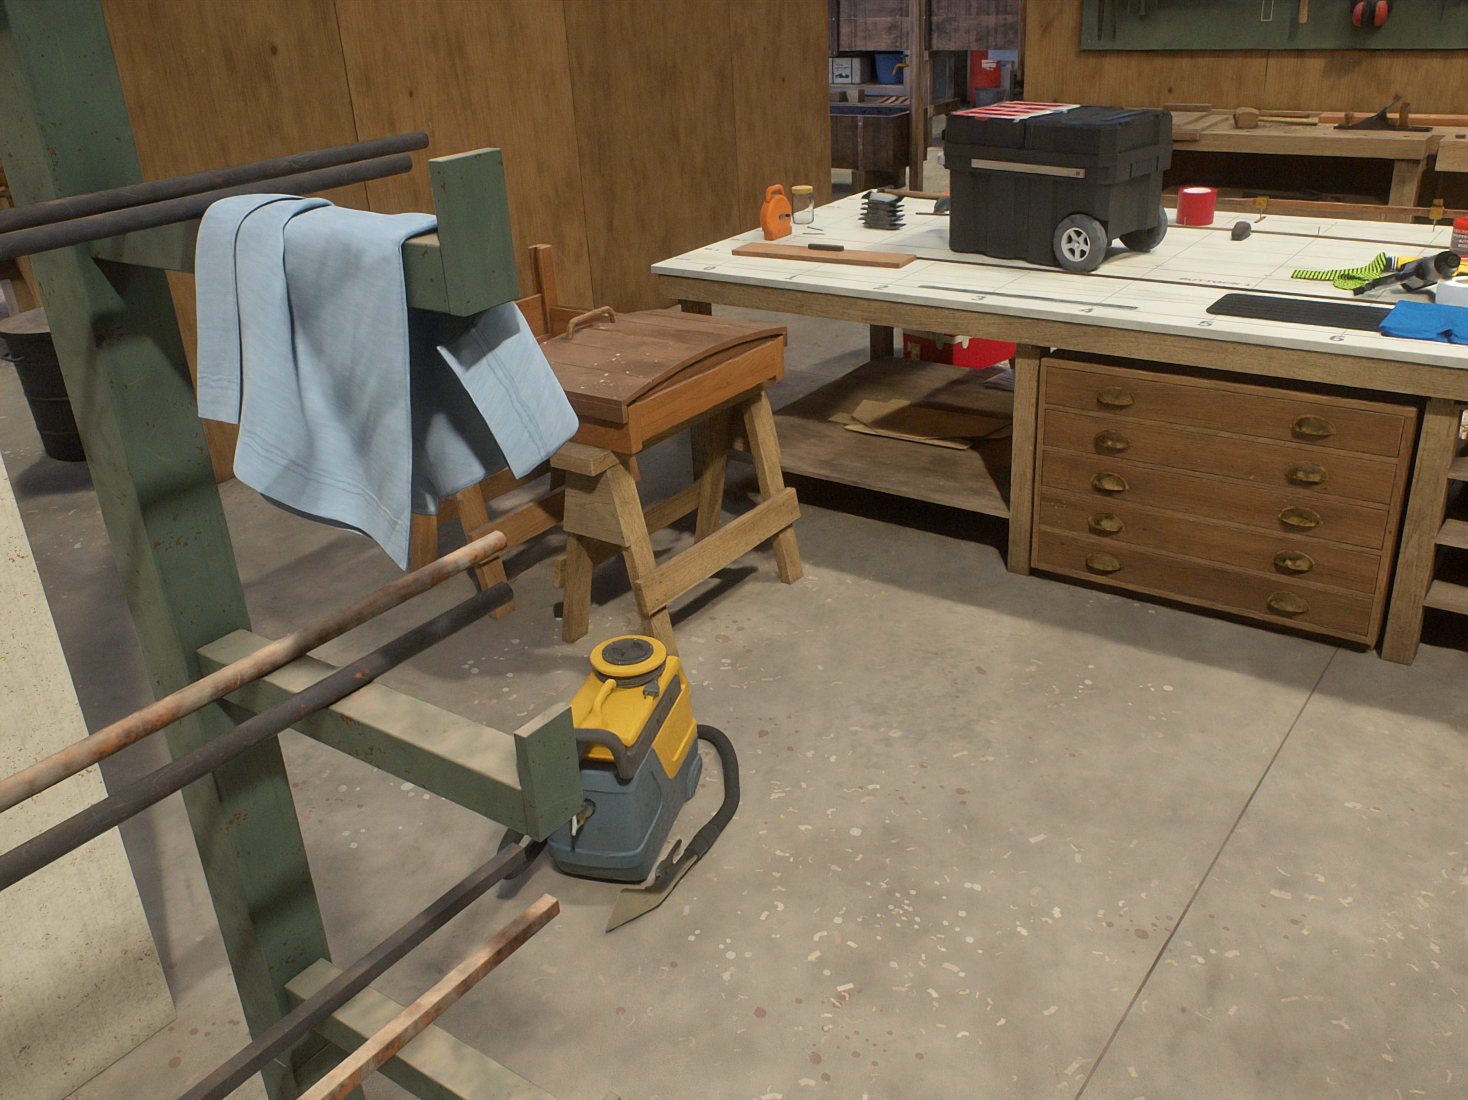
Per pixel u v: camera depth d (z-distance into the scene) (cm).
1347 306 320.0
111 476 90.1
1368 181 585.7
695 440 430.5
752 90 689.1
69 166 80.6
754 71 687.1
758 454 366.8
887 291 360.3
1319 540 318.3
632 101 615.4
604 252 621.5
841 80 1394.5
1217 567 336.6
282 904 106.7
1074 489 352.1
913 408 450.7
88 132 81.1
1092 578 359.2
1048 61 649.1
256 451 70.6
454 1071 99.1
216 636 96.2
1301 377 304.1
